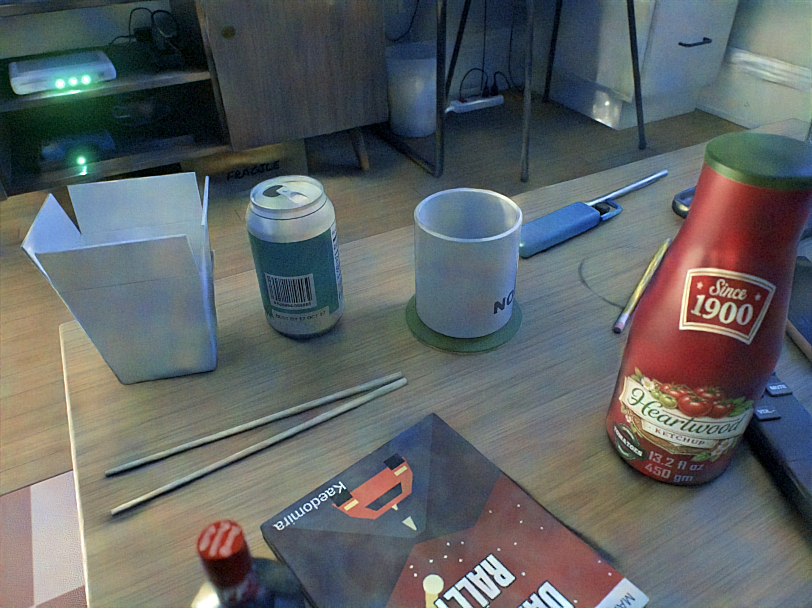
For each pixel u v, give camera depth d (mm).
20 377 1090
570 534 345
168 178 451
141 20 1631
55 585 779
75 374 475
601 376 464
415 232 465
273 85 1437
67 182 1357
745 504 375
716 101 2016
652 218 651
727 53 1938
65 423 1003
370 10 1450
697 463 368
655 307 339
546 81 2095
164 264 397
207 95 1490
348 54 1482
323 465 403
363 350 492
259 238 443
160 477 397
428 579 326
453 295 463
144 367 457
